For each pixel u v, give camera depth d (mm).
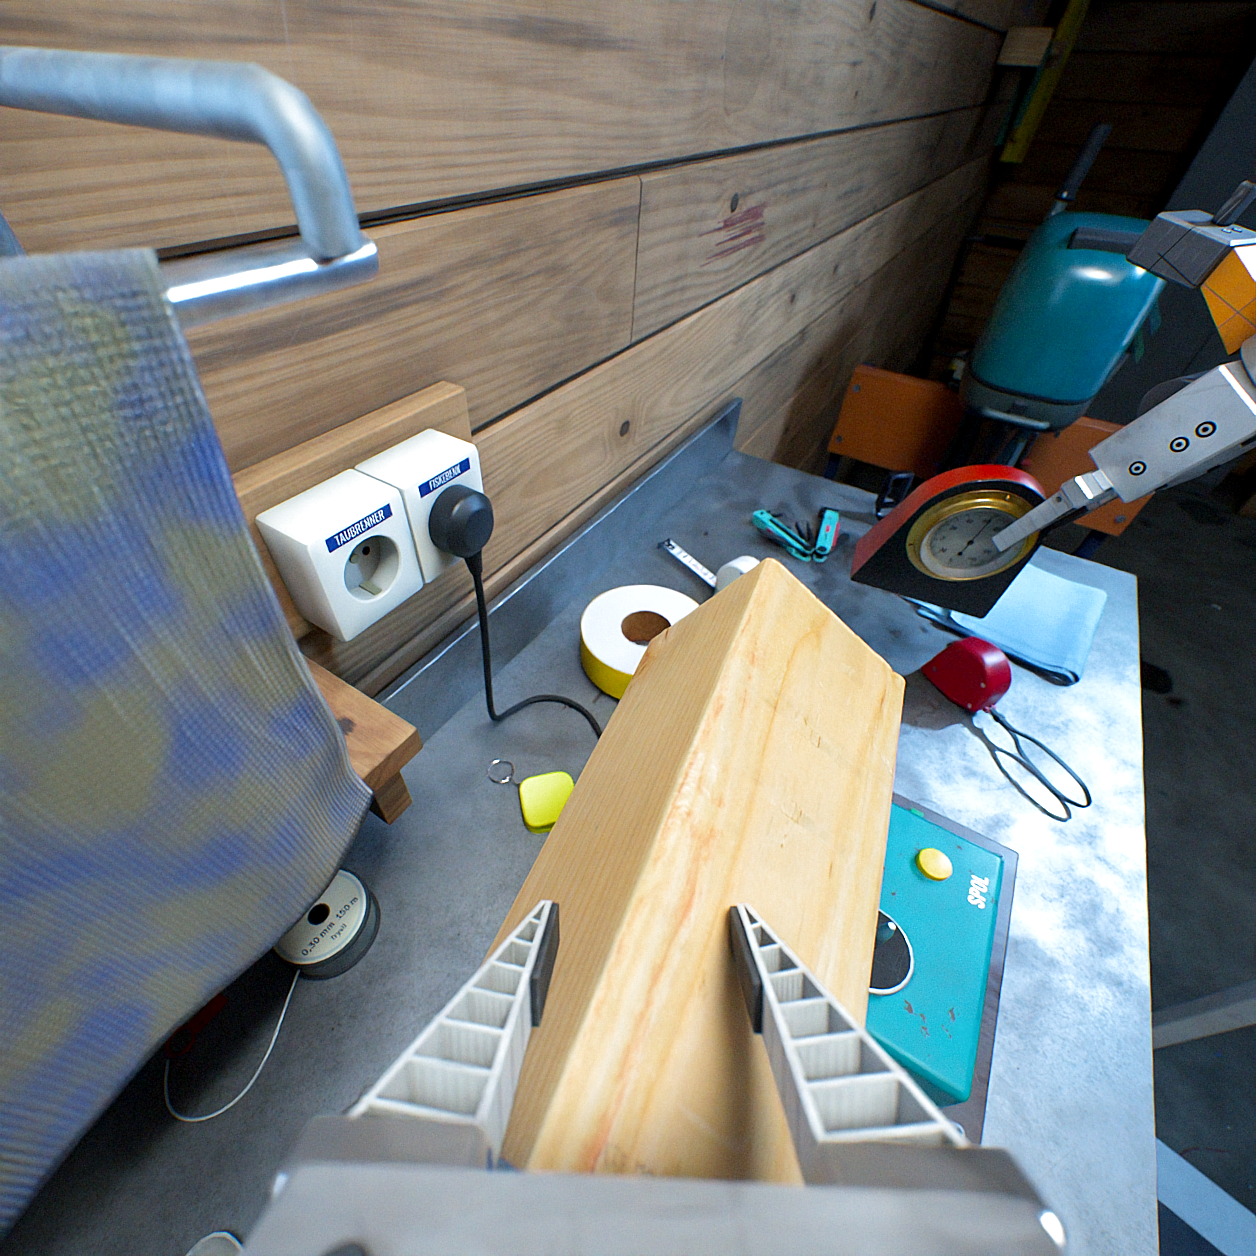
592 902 161
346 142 283
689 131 519
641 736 215
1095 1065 376
